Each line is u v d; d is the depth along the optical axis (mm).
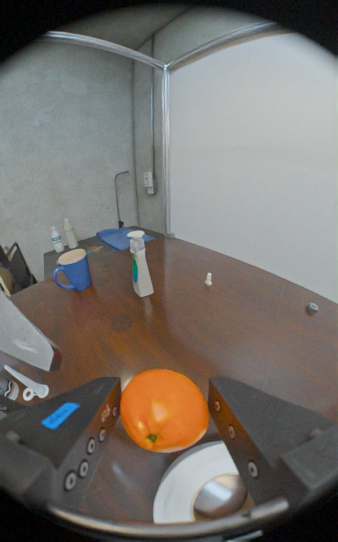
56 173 797
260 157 366
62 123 619
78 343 273
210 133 434
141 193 1308
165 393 67
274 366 224
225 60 205
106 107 743
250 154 384
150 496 69
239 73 220
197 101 381
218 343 283
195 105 397
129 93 764
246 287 441
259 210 458
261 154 359
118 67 539
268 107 251
